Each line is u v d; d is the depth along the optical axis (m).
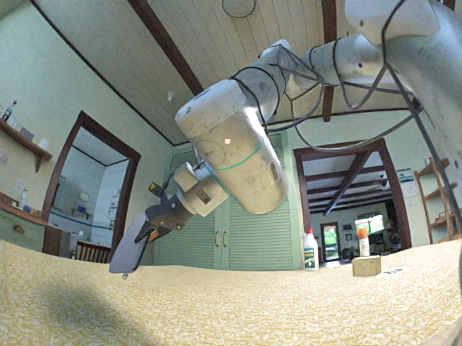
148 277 0.612
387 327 0.126
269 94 0.266
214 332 0.216
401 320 0.123
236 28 1.308
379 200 7.249
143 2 0.884
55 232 1.963
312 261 0.892
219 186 0.330
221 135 0.199
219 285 0.626
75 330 0.096
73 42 1.011
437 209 1.246
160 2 0.971
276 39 1.402
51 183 1.001
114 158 3.534
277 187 0.268
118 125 1.915
